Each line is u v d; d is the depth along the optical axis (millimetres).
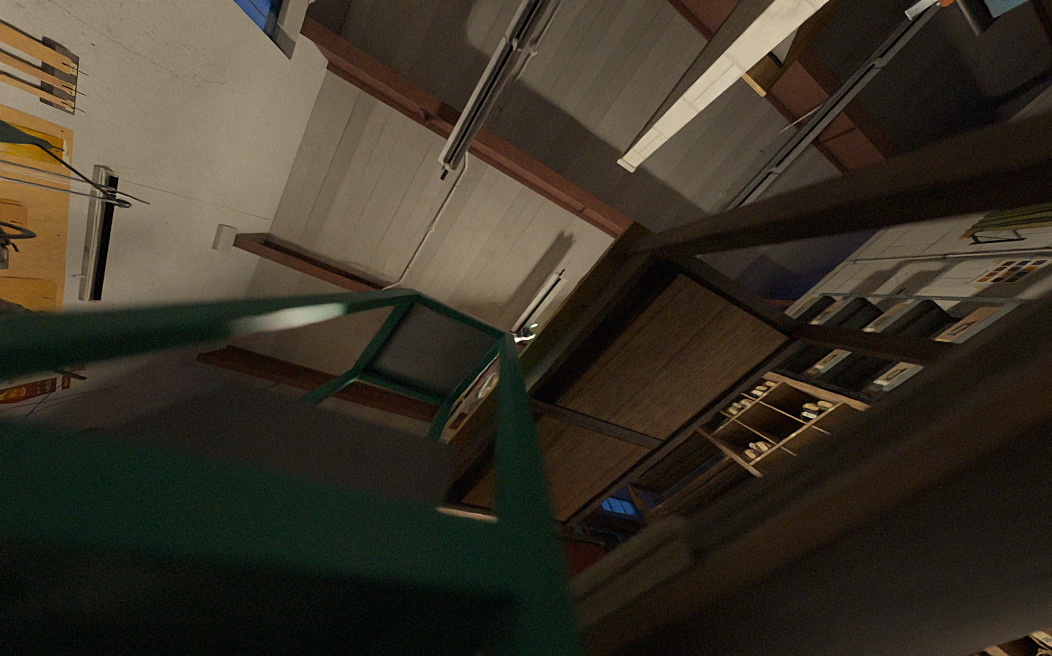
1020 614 260
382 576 97
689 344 690
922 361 493
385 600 103
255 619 168
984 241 1591
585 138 2254
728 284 618
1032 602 243
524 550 134
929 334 1545
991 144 173
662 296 619
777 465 189
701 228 422
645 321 644
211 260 2043
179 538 82
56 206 1249
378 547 105
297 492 109
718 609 163
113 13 1075
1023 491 132
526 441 235
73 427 1932
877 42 2169
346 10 1781
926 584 184
